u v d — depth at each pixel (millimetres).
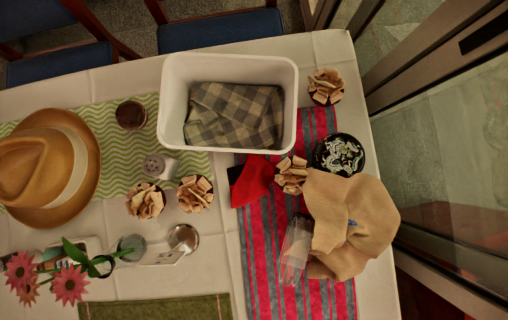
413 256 709
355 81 618
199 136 587
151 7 838
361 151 550
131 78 624
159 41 918
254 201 598
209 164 609
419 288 949
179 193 528
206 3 1428
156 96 621
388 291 581
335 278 529
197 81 592
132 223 598
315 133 610
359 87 615
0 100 619
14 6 676
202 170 607
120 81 624
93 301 584
